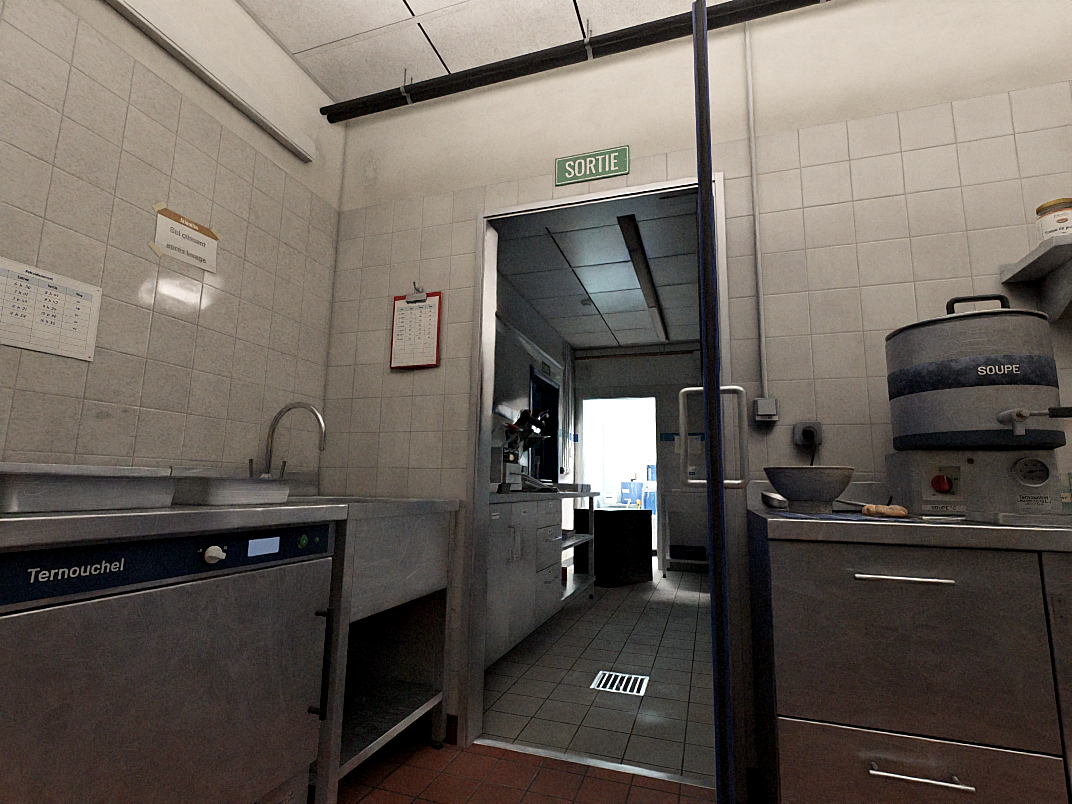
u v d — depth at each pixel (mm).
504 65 2065
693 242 3760
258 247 1999
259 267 2000
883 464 1597
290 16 1996
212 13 1839
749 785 1583
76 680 817
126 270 1539
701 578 5531
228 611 1077
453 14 1974
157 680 936
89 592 838
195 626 1007
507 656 2885
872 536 1031
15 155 1297
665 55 2037
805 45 1867
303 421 2194
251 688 1125
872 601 1026
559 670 2681
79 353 1414
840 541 1076
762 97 1889
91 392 1442
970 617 974
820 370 1693
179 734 971
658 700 2327
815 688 1035
